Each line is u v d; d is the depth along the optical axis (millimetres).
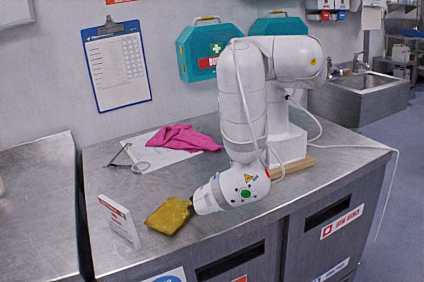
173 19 1055
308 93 1494
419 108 3333
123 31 981
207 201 549
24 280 433
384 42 4459
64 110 997
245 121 449
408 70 4013
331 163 762
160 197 704
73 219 601
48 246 520
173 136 1001
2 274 442
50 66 916
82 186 1137
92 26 933
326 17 1257
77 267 468
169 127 1027
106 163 900
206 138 971
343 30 1461
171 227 572
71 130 1036
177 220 591
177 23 1068
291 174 738
